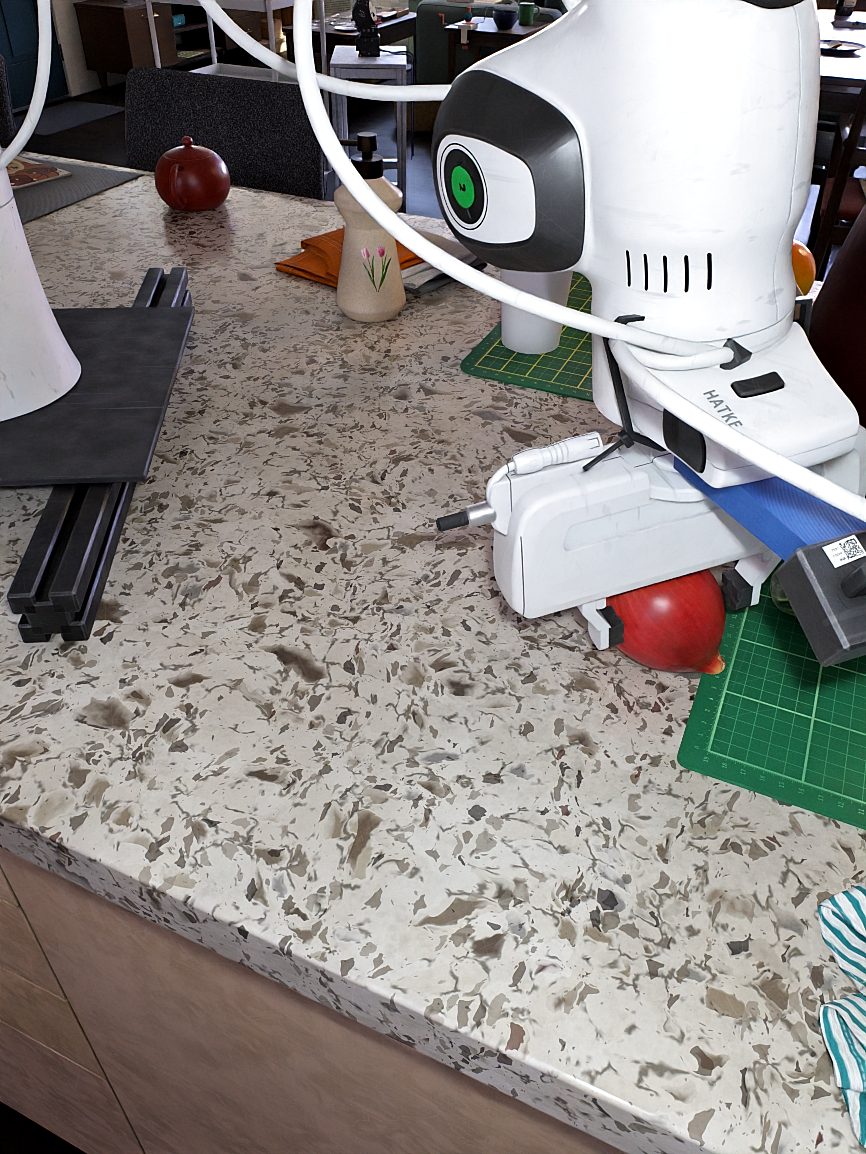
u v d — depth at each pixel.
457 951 0.405
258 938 0.412
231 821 0.457
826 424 0.354
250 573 0.612
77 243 1.104
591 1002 0.388
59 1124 1.008
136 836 0.450
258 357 0.868
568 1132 0.449
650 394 0.309
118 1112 0.848
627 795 0.474
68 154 4.723
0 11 5.179
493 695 0.528
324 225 1.170
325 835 0.452
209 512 0.667
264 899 0.424
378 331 0.919
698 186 0.331
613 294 0.383
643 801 0.471
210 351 0.877
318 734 0.503
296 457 0.729
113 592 0.595
